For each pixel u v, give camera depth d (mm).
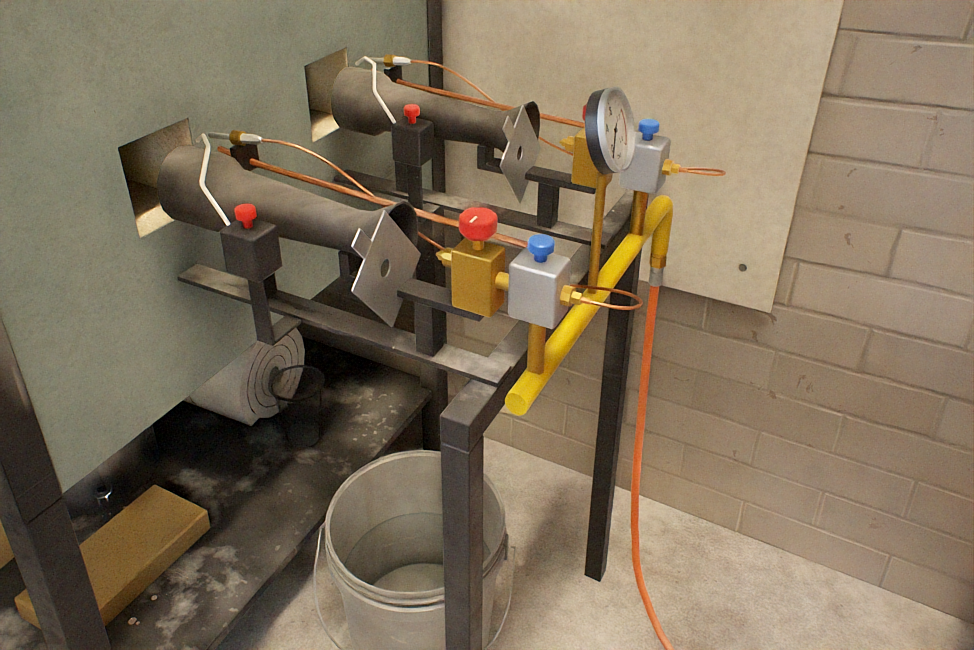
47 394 788
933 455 1262
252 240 718
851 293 1206
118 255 819
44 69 711
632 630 1335
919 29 1027
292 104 995
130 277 839
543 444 1633
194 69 850
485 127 948
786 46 1069
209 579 1222
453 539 779
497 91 1290
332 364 1642
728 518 1497
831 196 1158
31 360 764
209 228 813
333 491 1360
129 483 1348
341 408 1532
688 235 1247
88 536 1292
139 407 892
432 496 1310
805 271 1222
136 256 839
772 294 1227
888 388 1246
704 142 1172
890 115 1081
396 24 1153
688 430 1450
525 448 1662
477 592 826
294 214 757
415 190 983
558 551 1462
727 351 1342
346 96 1004
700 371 1383
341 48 1055
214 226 811
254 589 1206
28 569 849
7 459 766
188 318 924
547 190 955
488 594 1171
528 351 715
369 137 1157
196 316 934
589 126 718
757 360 1324
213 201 749
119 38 766
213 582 1217
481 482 761
